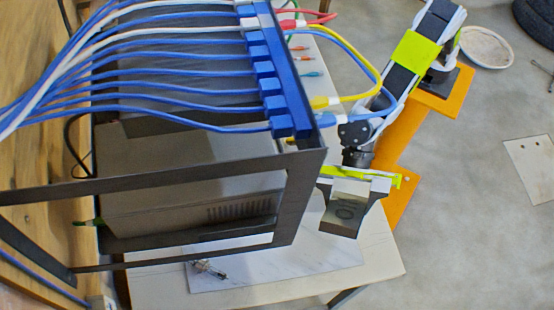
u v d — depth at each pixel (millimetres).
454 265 1724
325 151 393
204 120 494
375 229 991
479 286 1674
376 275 932
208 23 545
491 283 1682
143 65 501
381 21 2488
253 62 487
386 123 864
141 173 364
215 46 523
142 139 589
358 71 2256
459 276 1698
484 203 1889
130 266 594
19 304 435
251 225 635
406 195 1877
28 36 543
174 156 578
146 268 910
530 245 1782
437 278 1692
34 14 571
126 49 514
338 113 1159
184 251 935
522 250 1767
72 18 831
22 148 486
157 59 507
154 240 612
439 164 1986
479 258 1744
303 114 441
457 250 1761
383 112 464
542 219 1856
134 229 582
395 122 1378
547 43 2483
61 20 738
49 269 487
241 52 520
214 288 896
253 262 932
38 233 486
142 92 480
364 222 999
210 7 562
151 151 580
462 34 2408
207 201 550
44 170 560
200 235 587
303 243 962
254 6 525
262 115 506
